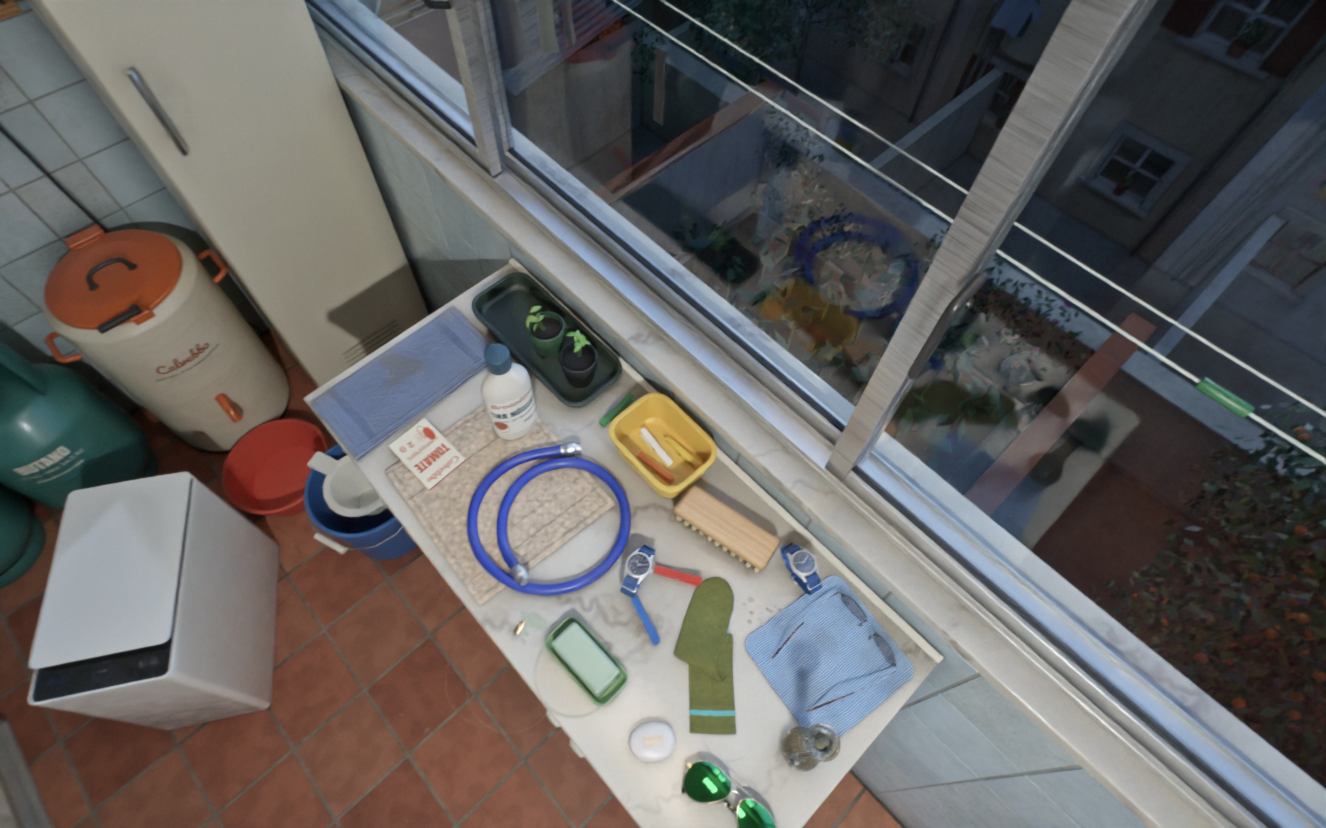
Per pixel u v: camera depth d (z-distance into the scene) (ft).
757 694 3.225
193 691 4.926
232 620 5.412
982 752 3.607
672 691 3.230
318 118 5.048
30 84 4.961
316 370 6.634
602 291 3.998
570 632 3.233
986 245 2.011
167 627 4.628
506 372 3.341
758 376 3.614
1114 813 2.992
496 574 3.423
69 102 5.173
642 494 3.709
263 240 5.371
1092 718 2.902
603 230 4.000
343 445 3.842
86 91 5.199
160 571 4.812
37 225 5.536
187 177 4.686
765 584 3.476
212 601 5.175
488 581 3.462
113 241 5.603
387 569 6.395
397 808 5.465
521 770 5.598
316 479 5.985
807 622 3.374
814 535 3.589
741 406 3.613
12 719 5.778
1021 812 3.680
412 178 5.129
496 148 4.253
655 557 3.542
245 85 4.566
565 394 3.993
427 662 5.999
